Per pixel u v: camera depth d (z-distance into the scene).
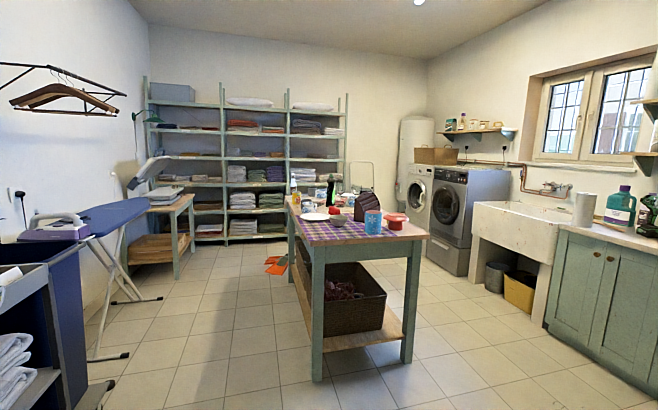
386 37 3.762
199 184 3.630
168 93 3.404
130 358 1.833
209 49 3.781
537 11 2.852
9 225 1.529
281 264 3.213
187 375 1.714
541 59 2.820
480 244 2.929
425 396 1.622
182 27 3.653
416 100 4.697
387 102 4.569
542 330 2.263
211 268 3.184
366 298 1.794
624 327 1.742
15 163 1.573
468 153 3.810
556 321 2.132
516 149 3.106
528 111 3.020
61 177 1.942
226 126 3.984
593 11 2.381
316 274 1.577
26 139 1.651
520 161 3.036
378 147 4.659
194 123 3.882
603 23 2.314
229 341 2.020
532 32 2.906
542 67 2.811
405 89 4.613
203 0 2.941
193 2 2.990
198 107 3.752
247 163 4.155
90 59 2.307
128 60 3.001
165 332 2.093
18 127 1.597
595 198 1.929
